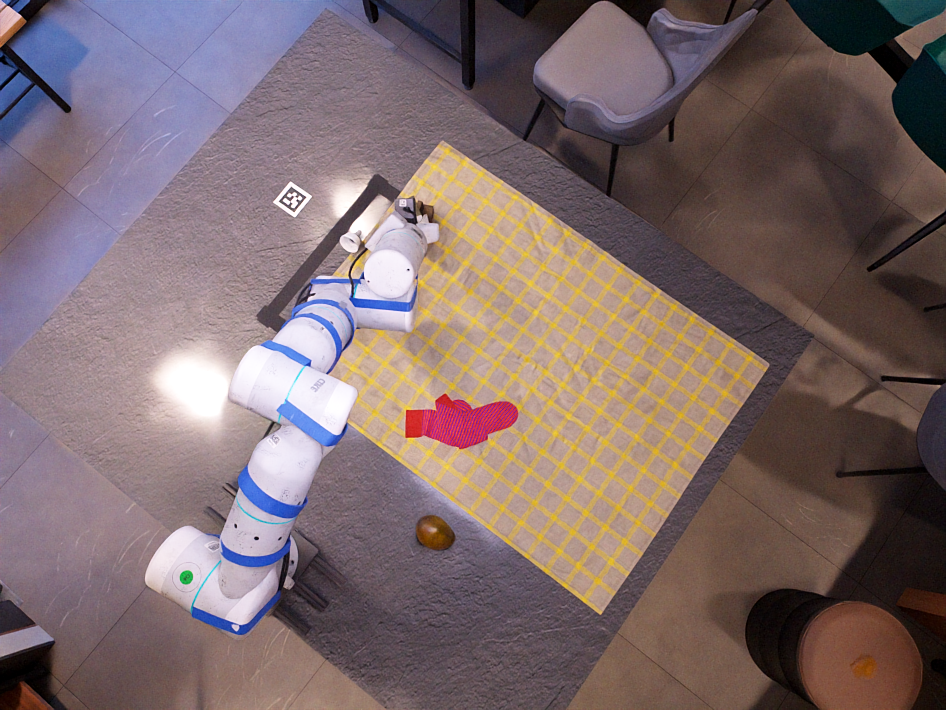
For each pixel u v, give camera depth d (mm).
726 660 2380
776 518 2475
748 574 2437
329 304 1256
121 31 2893
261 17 2903
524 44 2869
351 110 1827
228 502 1623
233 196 1779
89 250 2697
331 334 1179
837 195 2725
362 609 1572
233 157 1801
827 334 2611
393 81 1843
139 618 2419
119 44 2881
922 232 2505
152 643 2402
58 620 2420
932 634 2393
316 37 1872
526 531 1604
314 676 2378
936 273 2657
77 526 2484
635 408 1661
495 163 1794
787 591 2358
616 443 1644
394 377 1680
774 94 2816
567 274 1725
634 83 2314
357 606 1574
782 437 2534
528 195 1775
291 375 1048
